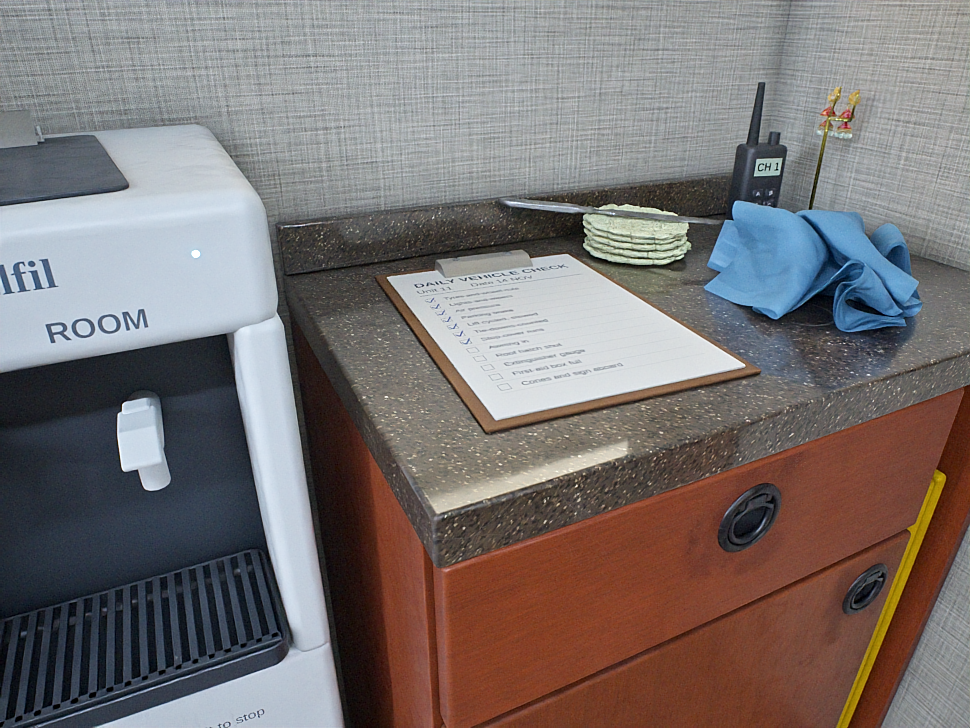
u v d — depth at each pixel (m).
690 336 0.566
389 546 0.501
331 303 0.645
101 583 0.549
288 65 0.649
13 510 0.493
